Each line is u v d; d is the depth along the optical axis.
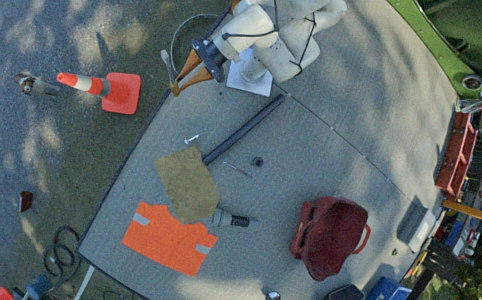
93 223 0.837
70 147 1.824
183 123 0.855
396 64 0.865
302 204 0.839
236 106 0.857
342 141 0.849
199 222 0.830
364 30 0.872
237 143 0.851
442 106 0.854
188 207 0.840
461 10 0.522
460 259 1.011
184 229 0.828
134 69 1.853
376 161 0.844
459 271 1.332
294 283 0.819
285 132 0.852
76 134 1.829
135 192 0.844
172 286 0.822
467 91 0.751
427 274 1.630
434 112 0.853
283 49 0.531
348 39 0.869
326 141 0.850
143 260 0.829
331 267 0.688
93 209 1.799
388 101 0.856
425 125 0.850
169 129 0.854
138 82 1.806
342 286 0.813
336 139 0.850
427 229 0.712
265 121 0.854
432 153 0.842
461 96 0.827
